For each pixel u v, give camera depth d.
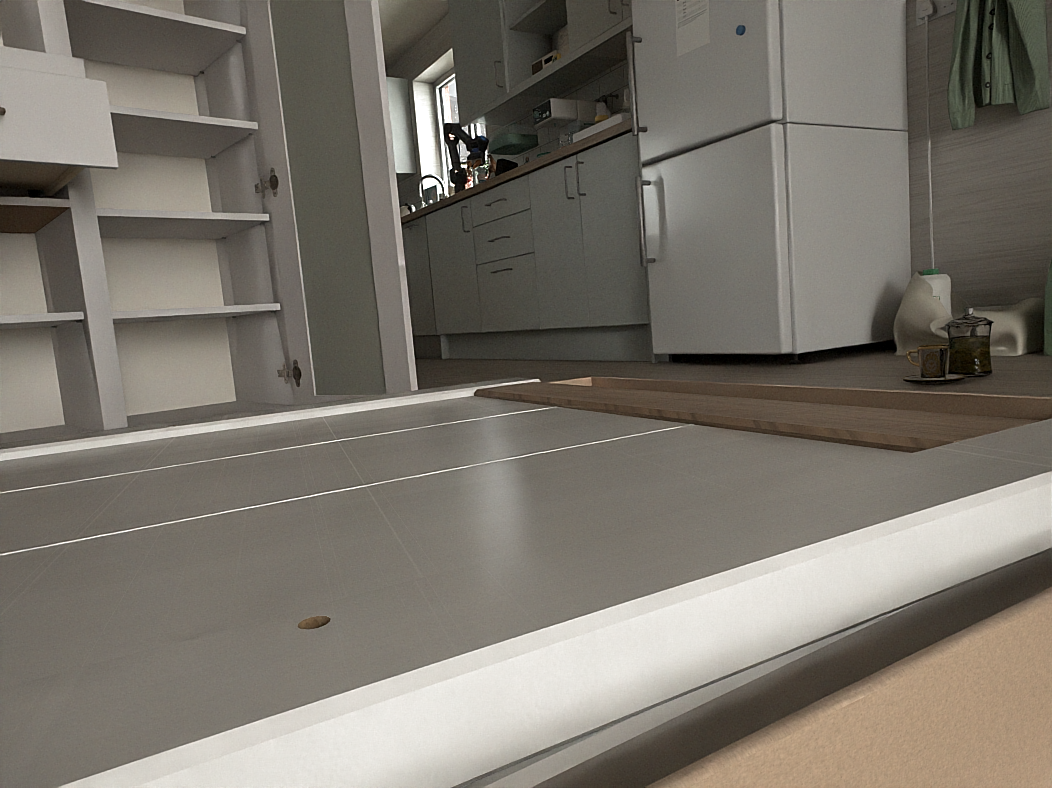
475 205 3.887
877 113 2.397
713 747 0.202
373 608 0.198
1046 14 2.112
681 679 0.194
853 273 2.376
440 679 0.161
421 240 4.544
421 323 4.706
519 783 0.170
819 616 0.218
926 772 0.183
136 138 1.689
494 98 4.133
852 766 0.168
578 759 0.178
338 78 1.505
